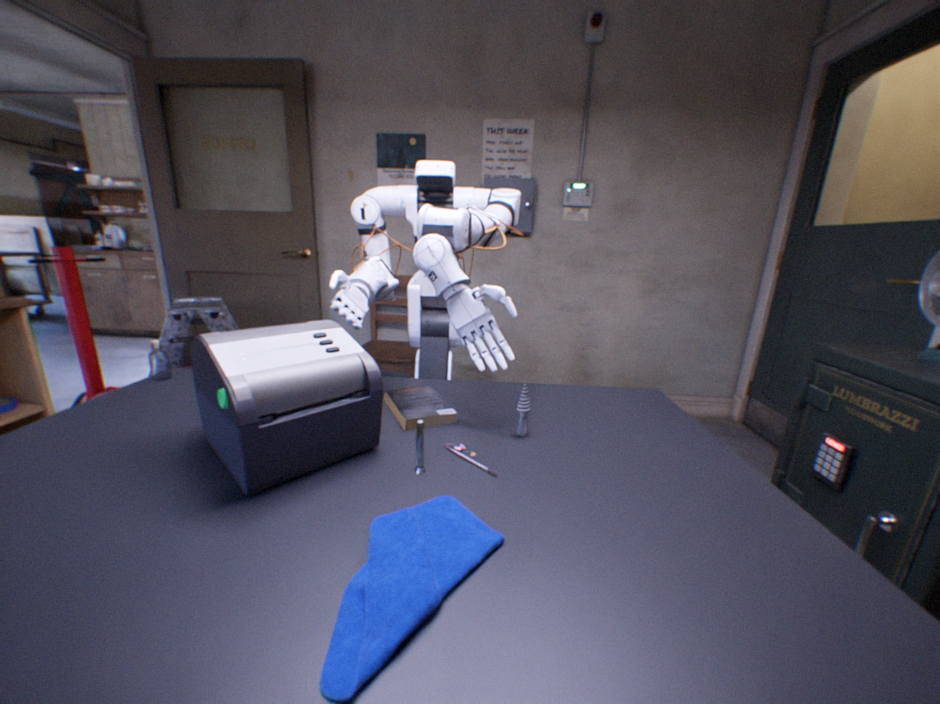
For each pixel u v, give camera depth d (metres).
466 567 0.442
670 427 0.832
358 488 0.593
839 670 0.356
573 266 2.500
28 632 0.365
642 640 0.377
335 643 0.362
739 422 2.613
